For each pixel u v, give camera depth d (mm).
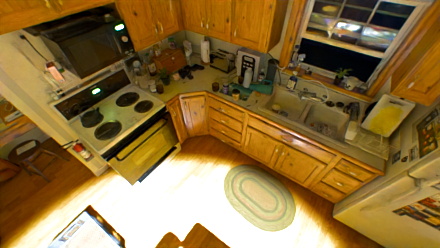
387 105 1414
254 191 2144
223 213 1985
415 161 1089
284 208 2009
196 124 2387
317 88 1857
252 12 1453
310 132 1586
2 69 1196
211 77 2163
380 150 1436
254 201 2064
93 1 1208
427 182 995
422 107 1295
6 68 1211
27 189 2144
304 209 2005
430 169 991
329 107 1796
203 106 2159
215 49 2349
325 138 1536
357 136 1533
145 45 1700
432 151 993
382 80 1473
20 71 1277
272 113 1739
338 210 1856
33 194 2103
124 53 1507
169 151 2261
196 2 1693
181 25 1968
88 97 1700
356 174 1491
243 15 1513
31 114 1441
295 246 1767
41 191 2130
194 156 2479
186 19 1885
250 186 2186
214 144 2613
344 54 1645
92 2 1205
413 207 1213
